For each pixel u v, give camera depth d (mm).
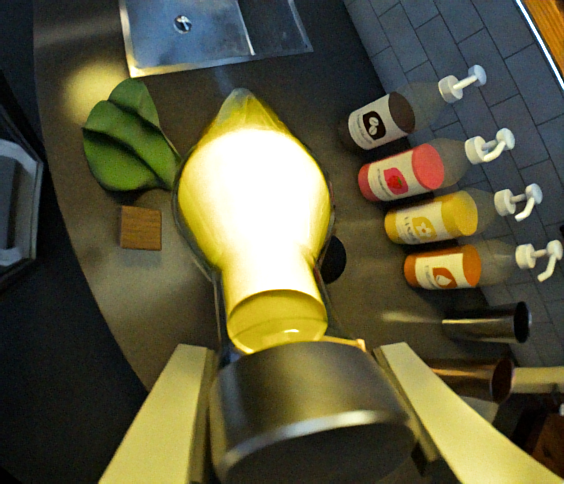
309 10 748
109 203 285
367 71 785
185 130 414
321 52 707
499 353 539
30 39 828
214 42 737
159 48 623
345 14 839
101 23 387
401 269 533
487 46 635
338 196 540
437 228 489
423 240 515
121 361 500
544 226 555
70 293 534
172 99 423
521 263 408
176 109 420
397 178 522
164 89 421
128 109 348
